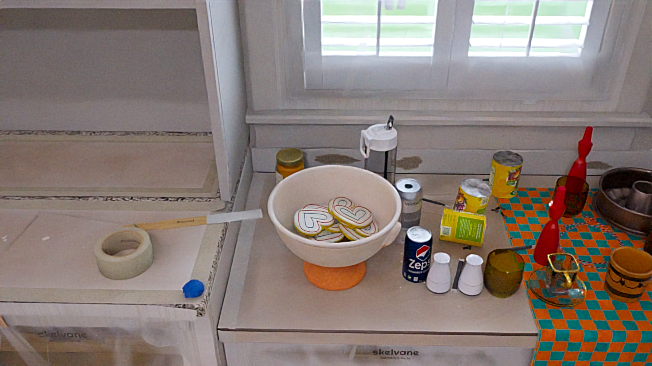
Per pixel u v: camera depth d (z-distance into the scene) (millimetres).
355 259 1232
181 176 1492
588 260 1420
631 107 1592
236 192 1486
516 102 1589
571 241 1476
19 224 1345
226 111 1346
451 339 1260
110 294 1169
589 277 1374
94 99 1625
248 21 1483
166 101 1623
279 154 1566
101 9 1486
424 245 1296
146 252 1208
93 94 1617
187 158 1558
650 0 1436
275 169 1581
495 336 1252
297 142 1675
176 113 1643
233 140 1433
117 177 1490
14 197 1429
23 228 1333
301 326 1263
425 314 1288
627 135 1637
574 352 1269
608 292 1322
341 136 1661
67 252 1269
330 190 1421
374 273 1390
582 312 1290
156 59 1556
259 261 1425
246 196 1630
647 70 1530
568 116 1586
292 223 1368
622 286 1284
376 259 1429
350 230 1315
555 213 1329
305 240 1193
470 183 1493
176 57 1552
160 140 1629
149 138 1638
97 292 1173
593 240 1478
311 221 1316
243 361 1354
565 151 1669
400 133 1651
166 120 1656
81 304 1152
